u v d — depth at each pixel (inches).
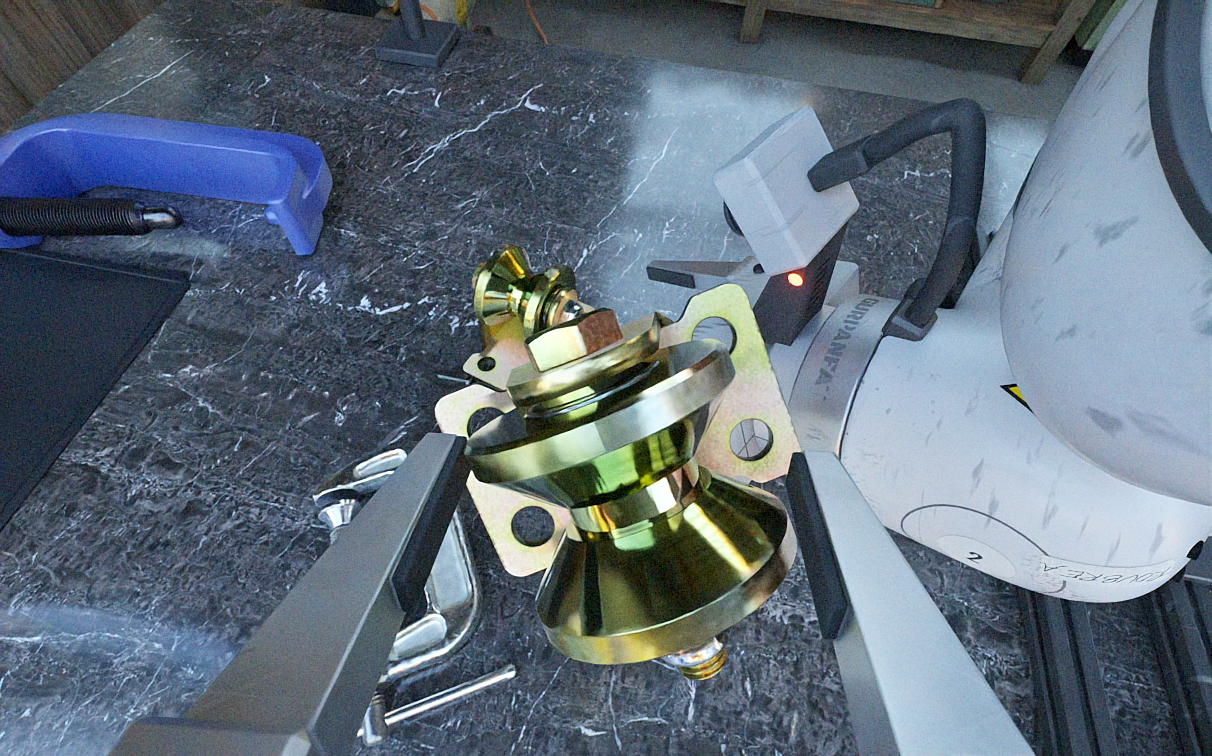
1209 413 3.29
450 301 15.52
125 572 11.55
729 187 6.64
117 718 10.26
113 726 10.20
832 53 86.79
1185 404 3.35
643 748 10.38
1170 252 3.04
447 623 10.66
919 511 6.88
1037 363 4.16
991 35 80.98
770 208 6.47
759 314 8.04
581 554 3.91
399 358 14.50
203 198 17.14
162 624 11.09
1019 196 6.83
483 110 19.98
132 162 16.37
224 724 2.48
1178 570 5.98
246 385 13.90
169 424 13.28
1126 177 3.18
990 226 18.02
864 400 7.07
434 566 11.32
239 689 2.65
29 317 14.58
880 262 17.00
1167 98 2.68
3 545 11.72
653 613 3.46
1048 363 4.05
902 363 6.95
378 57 21.19
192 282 15.47
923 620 2.97
